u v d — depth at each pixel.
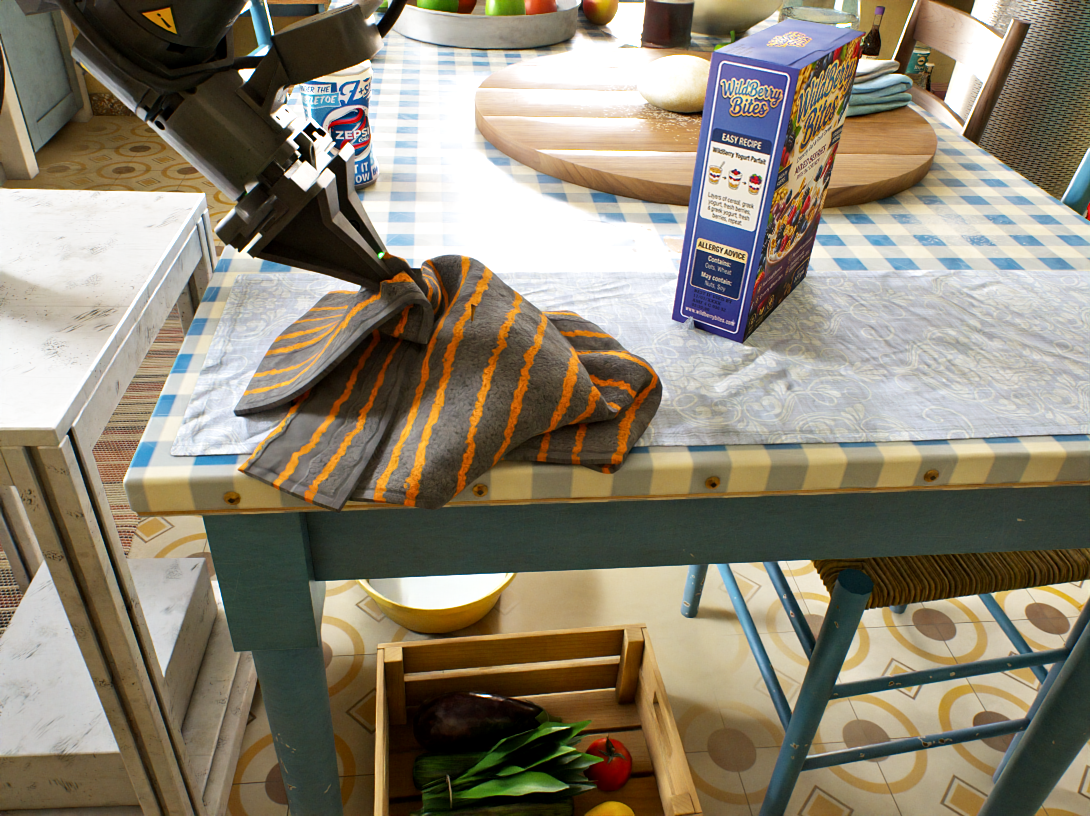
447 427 0.510
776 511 0.643
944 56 3.500
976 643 1.423
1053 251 0.835
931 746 1.100
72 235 0.832
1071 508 0.676
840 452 0.560
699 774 1.208
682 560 0.663
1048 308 0.736
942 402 0.612
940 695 1.336
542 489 0.541
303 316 0.654
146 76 0.436
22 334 0.687
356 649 1.350
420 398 0.532
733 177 0.602
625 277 0.743
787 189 0.614
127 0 0.413
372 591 1.331
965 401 0.614
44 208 0.878
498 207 0.853
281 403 0.547
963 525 0.674
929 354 0.665
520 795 1.078
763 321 0.689
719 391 0.609
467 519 0.615
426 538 0.621
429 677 1.225
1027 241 0.852
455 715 1.160
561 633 1.208
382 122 1.042
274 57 0.467
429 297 0.558
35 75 2.807
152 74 0.438
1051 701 0.856
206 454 0.525
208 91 0.459
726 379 0.622
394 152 0.962
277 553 0.589
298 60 0.447
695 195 0.624
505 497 0.542
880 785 1.209
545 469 0.533
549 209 0.856
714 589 1.489
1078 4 1.745
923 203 0.919
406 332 0.541
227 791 1.027
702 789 1.190
